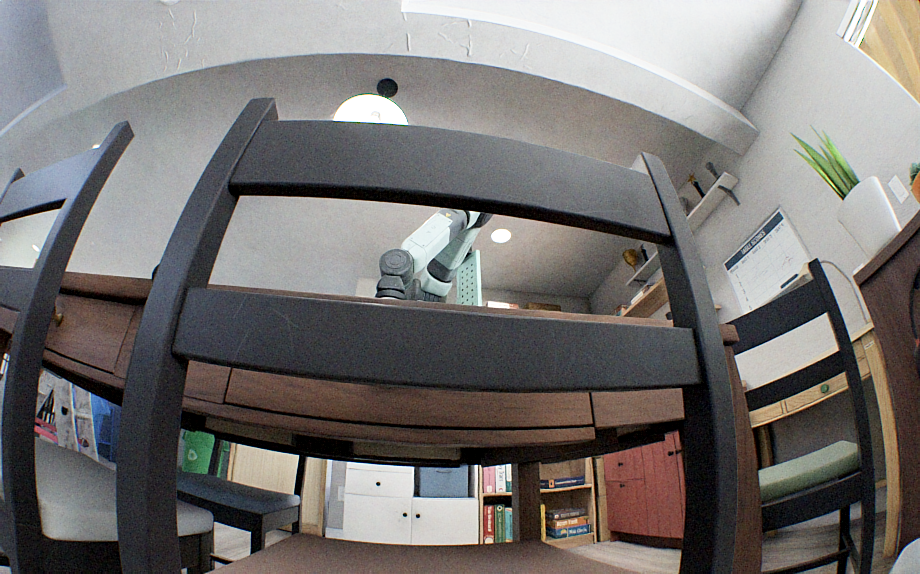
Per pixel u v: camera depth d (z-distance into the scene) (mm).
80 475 219
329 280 3125
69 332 236
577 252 2730
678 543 1255
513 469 1078
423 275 1021
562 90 1502
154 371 135
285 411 268
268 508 701
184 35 827
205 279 185
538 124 1705
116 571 144
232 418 254
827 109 706
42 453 180
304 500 2130
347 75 1425
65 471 191
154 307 148
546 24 1158
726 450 170
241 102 1458
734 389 347
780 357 1145
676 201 261
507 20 1081
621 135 1710
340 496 2090
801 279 890
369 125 233
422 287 1008
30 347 114
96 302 268
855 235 334
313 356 164
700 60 1143
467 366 175
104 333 254
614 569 249
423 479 1994
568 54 1105
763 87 1093
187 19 765
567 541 1837
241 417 256
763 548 754
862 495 194
